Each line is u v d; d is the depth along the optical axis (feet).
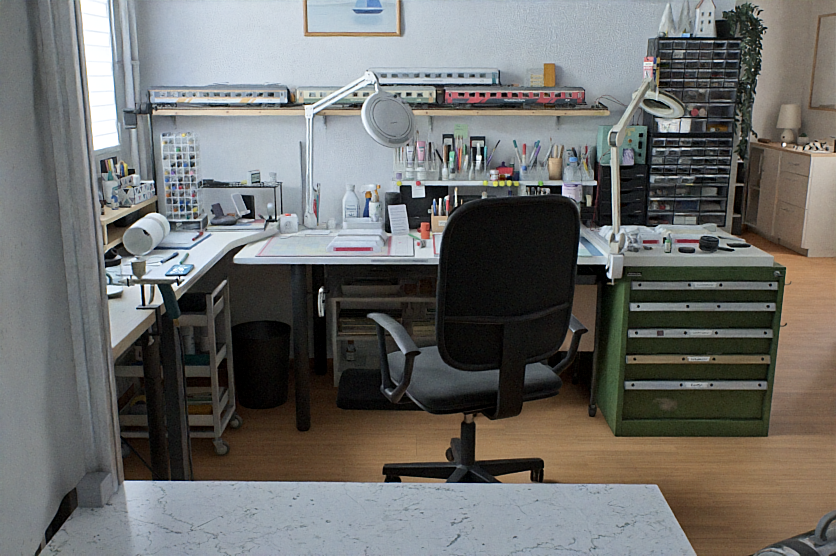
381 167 12.576
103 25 10.655
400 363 8.860
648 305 10.391
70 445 3.938
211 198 12.684
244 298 13.063
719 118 12.342
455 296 7.621
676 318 10.512
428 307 12.842
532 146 12.504
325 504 3.843
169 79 12.261
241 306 13.094
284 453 10.339
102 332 3.774
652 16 12.060
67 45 3.445
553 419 11.372
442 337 7.733
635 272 10.295
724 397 10.768
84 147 3.566
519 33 12.113
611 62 12.213
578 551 3.466
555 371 8.938
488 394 8.159
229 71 12.235
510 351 7.850
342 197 12.684
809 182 21.130
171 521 3.695
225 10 12.030
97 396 3.817
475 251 7.502
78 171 3.570
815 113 23.688
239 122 12.412
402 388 8.063
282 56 12.185
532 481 9.599
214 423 10.116
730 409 10.808
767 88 24.472
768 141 24.097
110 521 3.694
